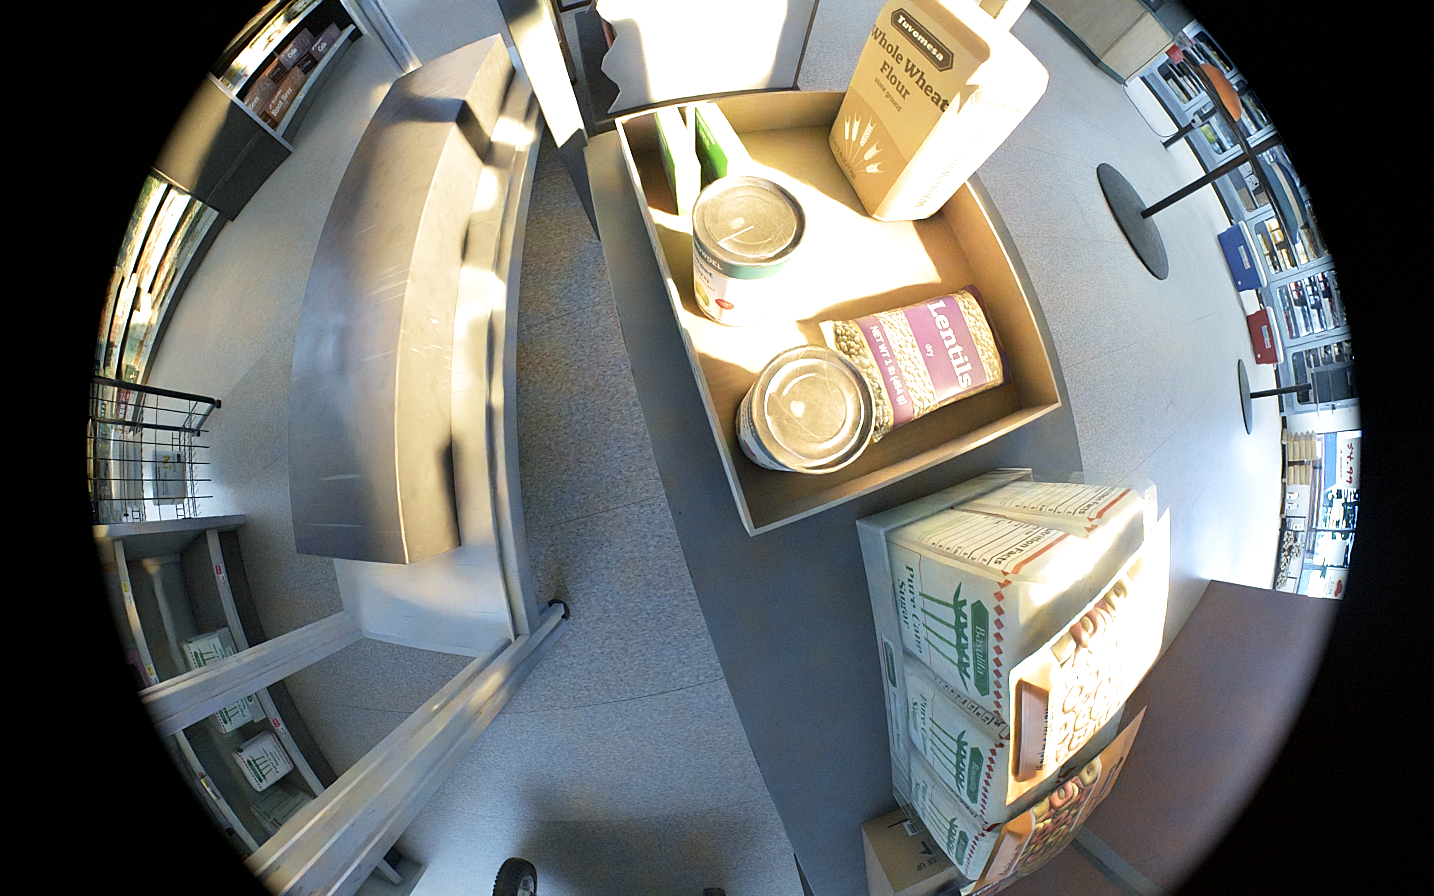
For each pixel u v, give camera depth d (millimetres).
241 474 469
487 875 459
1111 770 120
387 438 279
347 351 278
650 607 532
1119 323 623
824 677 326
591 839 497
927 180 267
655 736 521
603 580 530
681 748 523
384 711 481
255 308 487
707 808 517
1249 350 799
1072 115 683
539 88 232
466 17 562
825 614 329
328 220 279
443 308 357
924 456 311
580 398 540
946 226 352
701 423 330
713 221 221
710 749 525
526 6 136
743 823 519
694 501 327
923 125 208
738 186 223
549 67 212
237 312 476
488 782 491
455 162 326
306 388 272
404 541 277
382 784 109
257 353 486
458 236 369
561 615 489
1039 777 116
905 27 151
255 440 480
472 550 377
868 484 285
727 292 263
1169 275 674
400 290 285
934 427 339
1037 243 610
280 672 187
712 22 333
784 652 325
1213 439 664
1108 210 652
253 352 485
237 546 444
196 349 440
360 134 526
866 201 330
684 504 326
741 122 325
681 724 525
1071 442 355
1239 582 699
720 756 525
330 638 302
